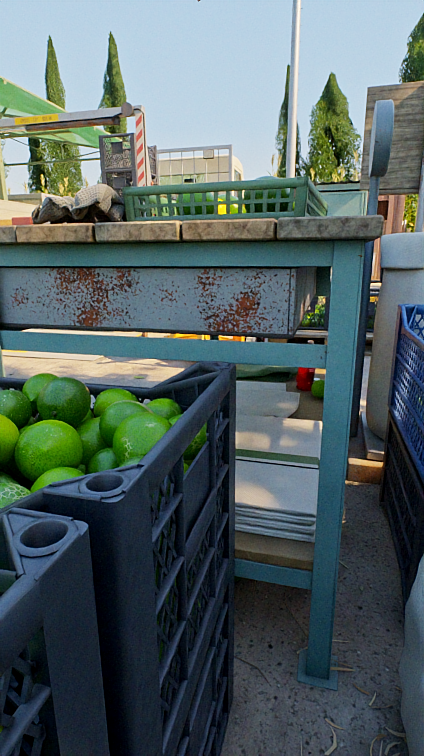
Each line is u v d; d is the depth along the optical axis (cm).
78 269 71.5
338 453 66.5
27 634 19.6
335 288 60.5
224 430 57.7
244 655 82.9
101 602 28.8
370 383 154.3
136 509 29.2
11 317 77.3
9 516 25.1
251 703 74.0
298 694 75.5
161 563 36.9
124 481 28.5
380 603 95.1
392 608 93.7
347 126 1592.2
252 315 65.9
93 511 27.0
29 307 75.8
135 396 64.1
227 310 66.7
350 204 1013.6
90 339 73.1
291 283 63.2
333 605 73.5
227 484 59.7
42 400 52.3
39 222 71.9
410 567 88.4
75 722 24.1
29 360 319.3
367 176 190.3
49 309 74.8
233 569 67.1
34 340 76.0
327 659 76.7
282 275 63.3
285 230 58.0
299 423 116.5
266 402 149.2
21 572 20.4
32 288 74.6
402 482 104.3
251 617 91.6
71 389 53.1
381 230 55.2
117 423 50.0
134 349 71.4
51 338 75.0
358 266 59.0
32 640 21.1
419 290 131.2
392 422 120.0
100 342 72.8
